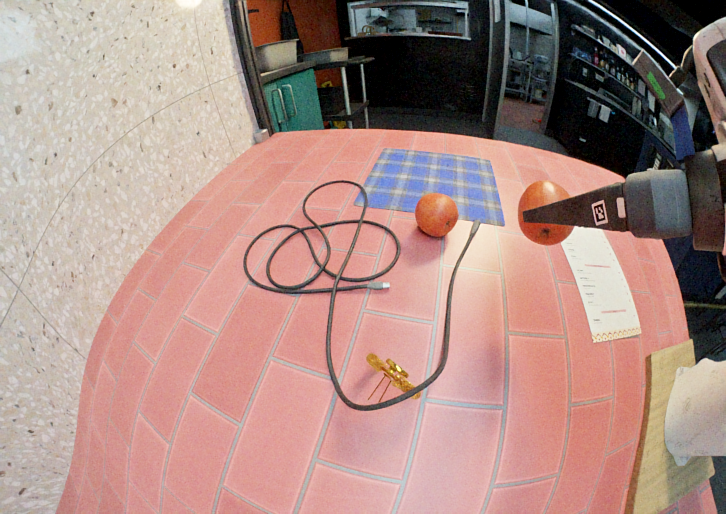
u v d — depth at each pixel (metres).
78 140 0.158
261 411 0.206
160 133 0.384
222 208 0.470
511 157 0.529
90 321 0.241
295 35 1.543
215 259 0.365
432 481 0.149
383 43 2.335
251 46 0.520
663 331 0.158
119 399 0.176
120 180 0.311
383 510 0.131
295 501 0.137
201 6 0.289
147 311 0.295
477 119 2.760
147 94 0.304
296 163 0.571
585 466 0.098
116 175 0.297
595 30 0.943
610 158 1.830
